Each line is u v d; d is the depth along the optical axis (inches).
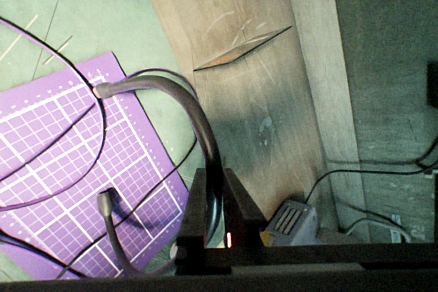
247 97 16.60
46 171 8.80
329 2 17.87
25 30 8.27
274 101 18.86
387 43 17.18
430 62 16.25
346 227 30.04
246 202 2.39
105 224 9.52
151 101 11.70
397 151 20.97
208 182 4.38
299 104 21.57
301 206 19.11
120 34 10.47
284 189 20.73
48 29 8.70
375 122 20.82
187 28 12.86
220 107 14.91
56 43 8.90
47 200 8.88
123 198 10.87
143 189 11.52
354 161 24.06
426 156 19.68
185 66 12.94
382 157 22.17
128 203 11.05
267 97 18.19
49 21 8.71
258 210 2.15
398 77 17.89
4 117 7.92
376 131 21.20
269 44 17.96
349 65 19.63
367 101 20.29
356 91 20.42
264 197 18.76
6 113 7.94
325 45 19.75
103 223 10.33
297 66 20.94
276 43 18.57
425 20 15.28
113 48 10.31
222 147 15.25
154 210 12.00
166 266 6.09
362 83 19.75
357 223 25.68
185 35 12.80
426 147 19.31
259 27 17.02
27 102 8.30
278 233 17.72
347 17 17.87
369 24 17.24
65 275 9.45
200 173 4.10
